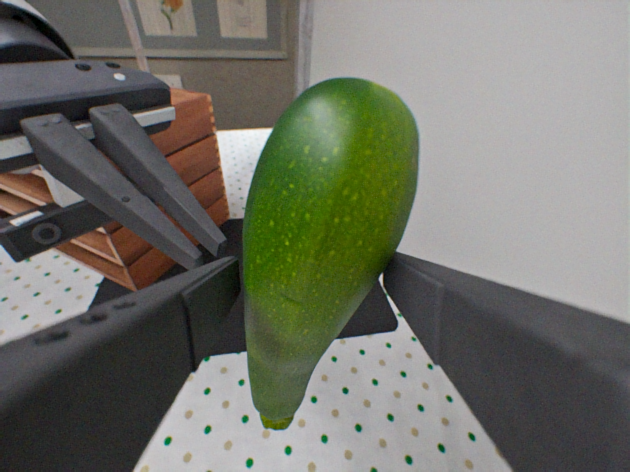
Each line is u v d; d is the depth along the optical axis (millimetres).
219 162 501
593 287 234
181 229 467
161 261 448
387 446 308
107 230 348
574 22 221
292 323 89
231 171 739
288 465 291
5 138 141
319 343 102
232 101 1395
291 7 1212
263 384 140
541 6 241
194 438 304
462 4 315
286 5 1186
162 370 51
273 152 68
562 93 235
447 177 373
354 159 60
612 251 218
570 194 240
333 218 64
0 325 387
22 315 400
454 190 365
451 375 57
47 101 147
